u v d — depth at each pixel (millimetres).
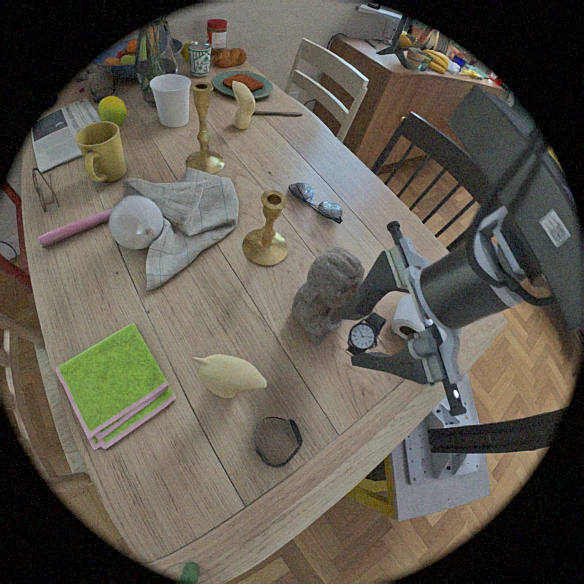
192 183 533
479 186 663
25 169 495
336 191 627
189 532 290
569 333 1642
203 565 273
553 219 85
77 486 457
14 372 471
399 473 616
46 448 831
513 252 164
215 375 299
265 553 293
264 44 1062
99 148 433
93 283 413
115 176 504
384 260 249
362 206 620
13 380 456
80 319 383
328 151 701
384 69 1048
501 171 105
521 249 146
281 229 539
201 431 349
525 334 1533
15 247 1107
